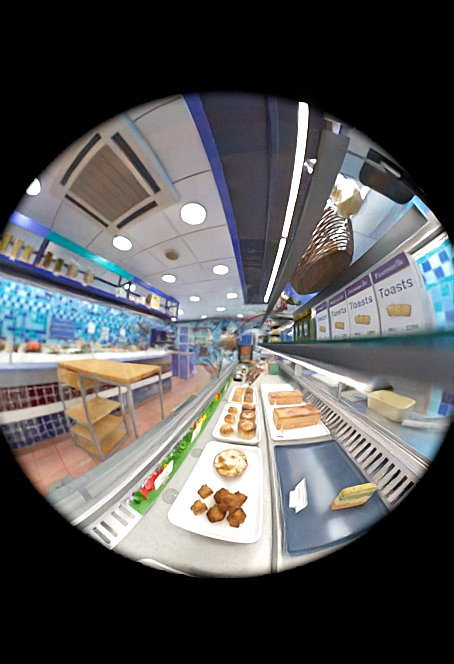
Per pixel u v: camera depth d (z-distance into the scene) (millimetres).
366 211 399
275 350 419
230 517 90
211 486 183
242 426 403
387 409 171
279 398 588
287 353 281
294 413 391
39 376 373
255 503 127
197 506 113
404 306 74
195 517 91
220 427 468
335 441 233
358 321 191
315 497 90
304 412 384
